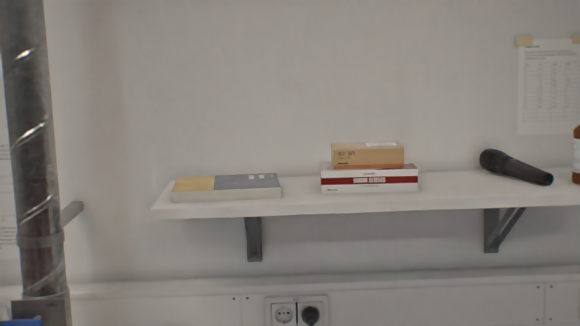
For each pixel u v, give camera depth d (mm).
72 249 1634
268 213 1338
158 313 1583
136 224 1628
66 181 1609
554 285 1593
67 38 1560
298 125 1601
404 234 1645
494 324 1605
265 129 1601
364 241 1646
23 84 1268
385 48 1579
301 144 1608
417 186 1409
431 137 1612
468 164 1623
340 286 1585
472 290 1591
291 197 1391
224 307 1584
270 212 1338
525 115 1602
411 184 1408
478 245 1653
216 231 1634
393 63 1584
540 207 1643
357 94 1593
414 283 1588
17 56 1259
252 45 1571
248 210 1337
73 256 1636
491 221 1635
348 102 1595
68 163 1603
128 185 1613
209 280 1625
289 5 1560
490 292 1593
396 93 1595
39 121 1288
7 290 1601
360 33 1573
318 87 1589
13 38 1255
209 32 1565
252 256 1635
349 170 1409
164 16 1558
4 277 1640
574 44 1580
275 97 1590
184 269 1647
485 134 1613
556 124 1607
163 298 1578
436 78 1592
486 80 1595
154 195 1618
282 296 1580
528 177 1452
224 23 1563
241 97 1588
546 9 1573
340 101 1595
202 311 1585
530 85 1592
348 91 1592
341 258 1651
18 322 1307
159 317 1585
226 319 1589
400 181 1408
